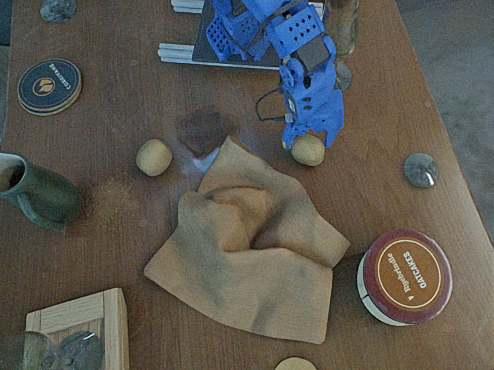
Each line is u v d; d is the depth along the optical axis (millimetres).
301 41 378
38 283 490
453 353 452
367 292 419
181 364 451
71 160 554
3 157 435
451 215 516
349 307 472
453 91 1720
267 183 522
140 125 576
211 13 624
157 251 489
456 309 470
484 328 462
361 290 453
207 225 444
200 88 600
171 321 469
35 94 588
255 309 463
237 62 586
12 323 473
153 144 510
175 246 500
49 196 456
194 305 474
